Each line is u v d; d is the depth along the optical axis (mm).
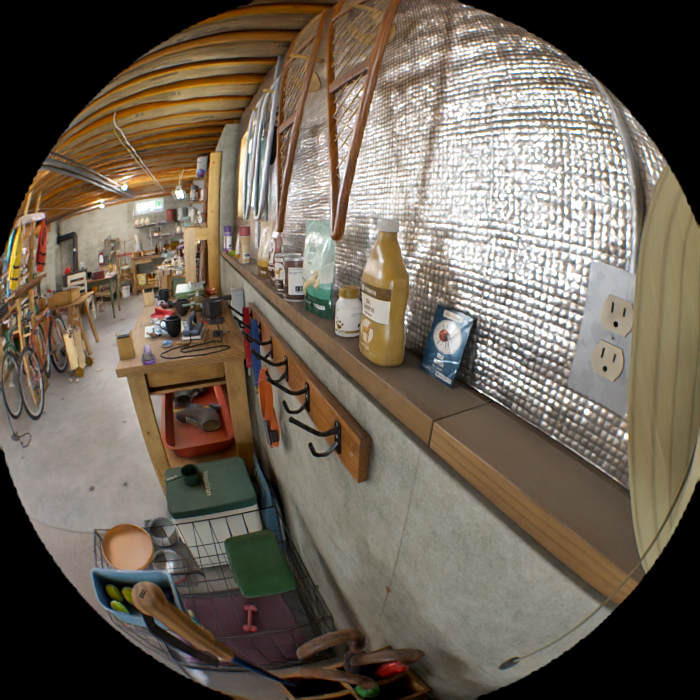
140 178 3827
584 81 163
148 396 1300
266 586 733
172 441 1719
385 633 576
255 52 937
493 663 253
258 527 1277
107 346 3671
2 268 2000
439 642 379
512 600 254
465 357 463
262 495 1315
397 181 537
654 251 113
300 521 1104
